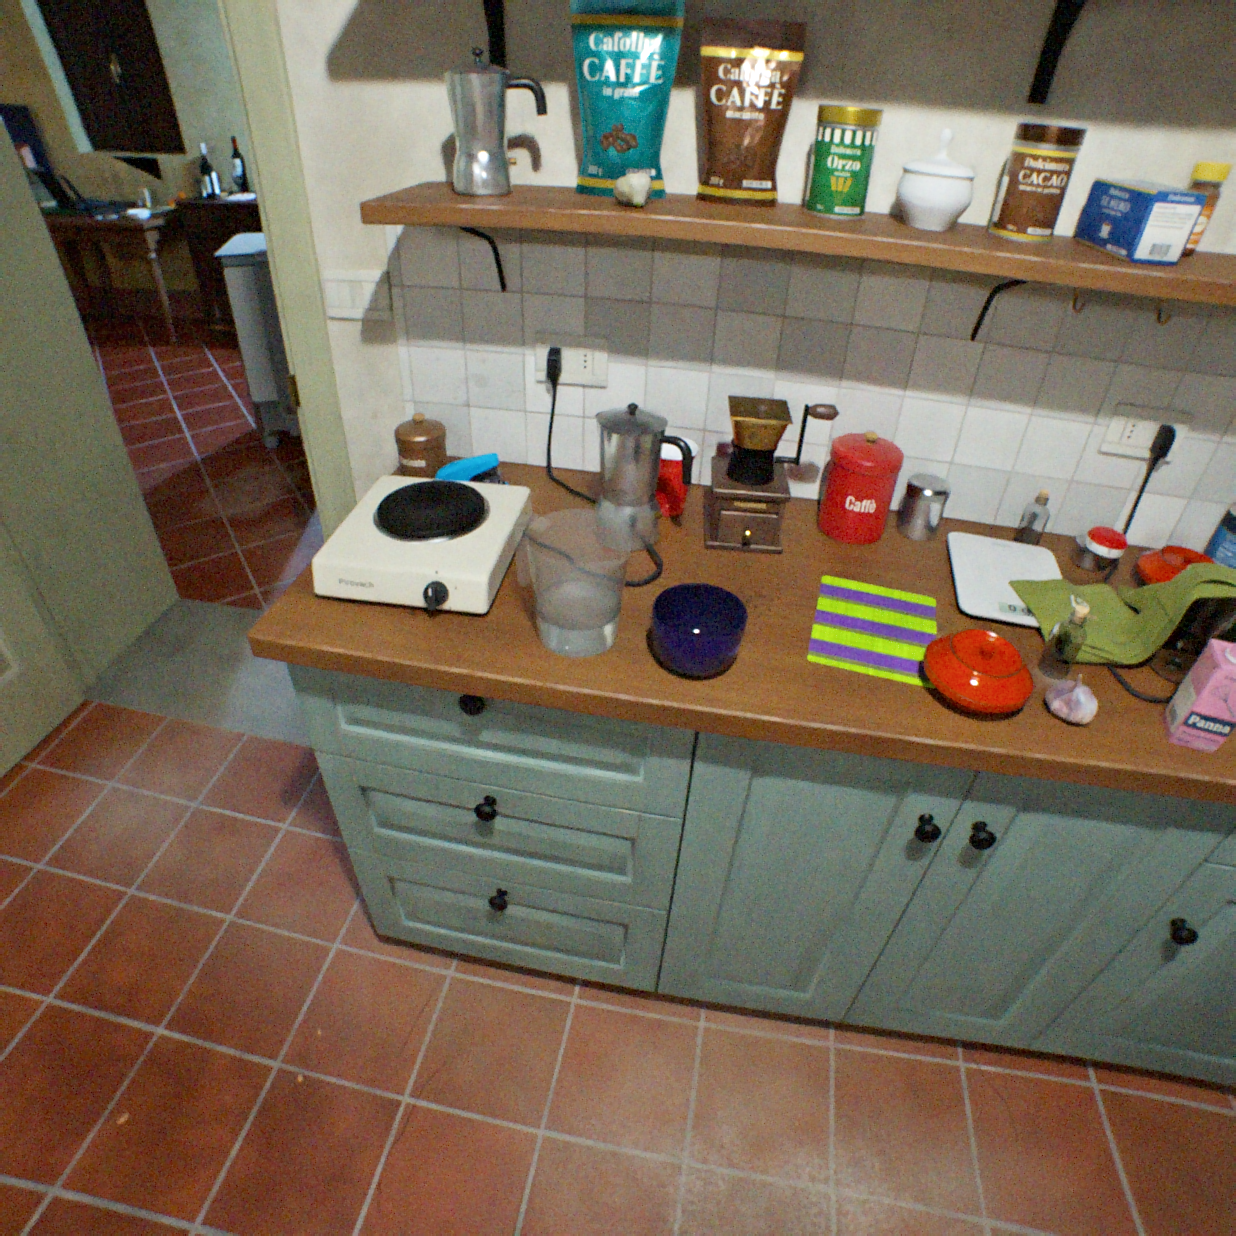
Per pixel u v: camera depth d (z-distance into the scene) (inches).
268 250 46.52
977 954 44.56
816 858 41.36
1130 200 32.05
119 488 83.30
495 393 49.45
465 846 47.42
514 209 34.63
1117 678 36.02
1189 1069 48.73
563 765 40.74
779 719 33.49
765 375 45.44
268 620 37.66
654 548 44.23
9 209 64.87
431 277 45.44
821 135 34.28
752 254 41.35
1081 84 33.91
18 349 67.81
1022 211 33.95
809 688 35.12
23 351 68.35
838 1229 44.95
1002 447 45.07
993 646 33.66
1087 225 35.25
